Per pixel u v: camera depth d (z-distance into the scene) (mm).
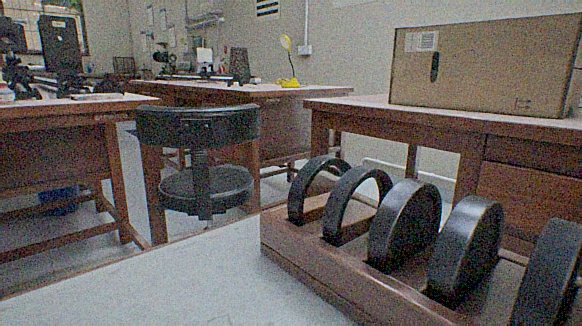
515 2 1935
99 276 165
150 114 930
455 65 907
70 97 1234
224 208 1102
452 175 2414
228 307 145
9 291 1419
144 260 180
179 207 1082
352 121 1106
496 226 135
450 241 112
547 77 763
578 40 712
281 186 2788
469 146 820
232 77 2138
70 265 1628
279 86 2278
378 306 125
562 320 119
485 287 122
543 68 765
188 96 2391
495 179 777
